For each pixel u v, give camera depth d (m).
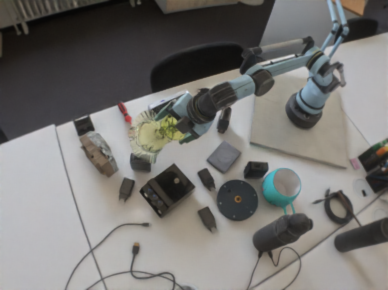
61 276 0.682
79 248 0.730
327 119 1.062
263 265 0.764
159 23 2.433
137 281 0.709
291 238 0.612
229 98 0.510
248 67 0.559
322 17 1.722
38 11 2.105
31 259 0.692
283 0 1.783
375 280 0.742
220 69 1.192
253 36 2.477
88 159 0.883
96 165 0.791
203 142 0.962
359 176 0.956
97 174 0.860
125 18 2.436
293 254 0.787
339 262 0.766
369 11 3.211
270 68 0.574
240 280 0.737
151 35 2.328
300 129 1.018
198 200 0.852
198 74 1.162
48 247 0.718
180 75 1.111
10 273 0.664
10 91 1.877
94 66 2.074
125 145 0.925
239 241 0.797
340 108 1.106
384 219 0.608
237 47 1.134
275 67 0.585
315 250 0.782
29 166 0.838
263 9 2.778
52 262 0.698
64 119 1.796
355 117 1.116
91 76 2.017
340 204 0.889
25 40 2.187
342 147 0.997
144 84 2.020
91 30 2.308
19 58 2.065
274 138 0.982
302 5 1.735
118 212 0.806
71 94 1.911
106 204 0.814
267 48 0.567
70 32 2.277
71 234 0.747
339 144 1.003
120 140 0.933
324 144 0.994
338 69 0.655
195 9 2.617
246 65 0.557
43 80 1.959
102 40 2.244
